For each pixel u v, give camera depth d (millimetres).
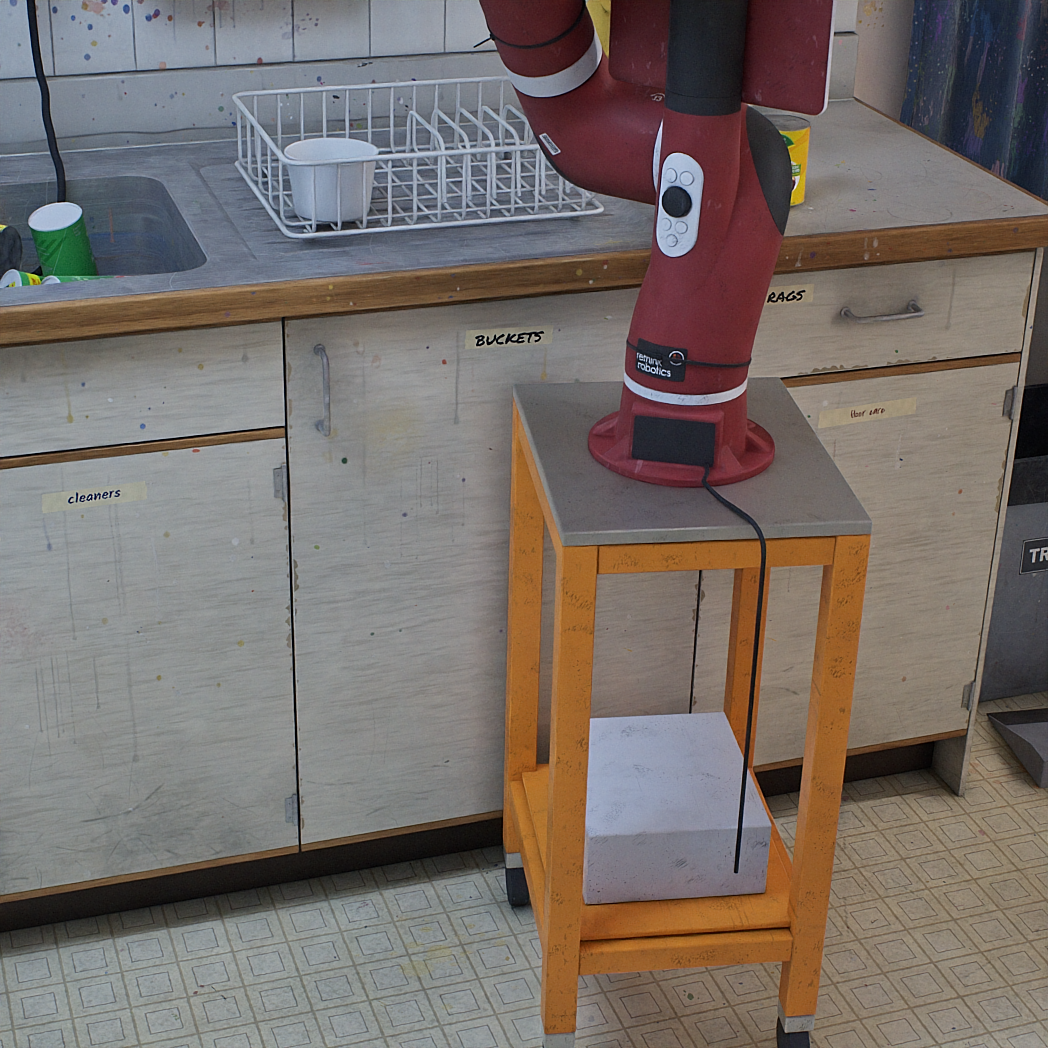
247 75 2754
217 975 2583
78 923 2671
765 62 2048
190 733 2510
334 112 2816
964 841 2889
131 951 2621
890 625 2802
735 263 2120
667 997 2566
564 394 2395
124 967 2592
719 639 2716
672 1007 2549
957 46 3080
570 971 2322
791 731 2827
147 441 2328
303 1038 2479
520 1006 2544
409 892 2751
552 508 2134
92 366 2261
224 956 2618
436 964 2614
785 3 2012
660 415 2172
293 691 2533
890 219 2535
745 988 2585
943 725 2917
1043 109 3164
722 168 2080
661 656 2696
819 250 2470
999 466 2743
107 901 2677
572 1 2090
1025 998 2578
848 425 2632
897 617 2800
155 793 2532
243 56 2755
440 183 2398
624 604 2640
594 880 2360
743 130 2134
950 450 2704
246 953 2624
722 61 2032
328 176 2377
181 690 2479
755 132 2138
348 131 2679
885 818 2937
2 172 2620
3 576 2336
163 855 2576
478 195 2595
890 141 2864
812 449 2269
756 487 2175
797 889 2322
